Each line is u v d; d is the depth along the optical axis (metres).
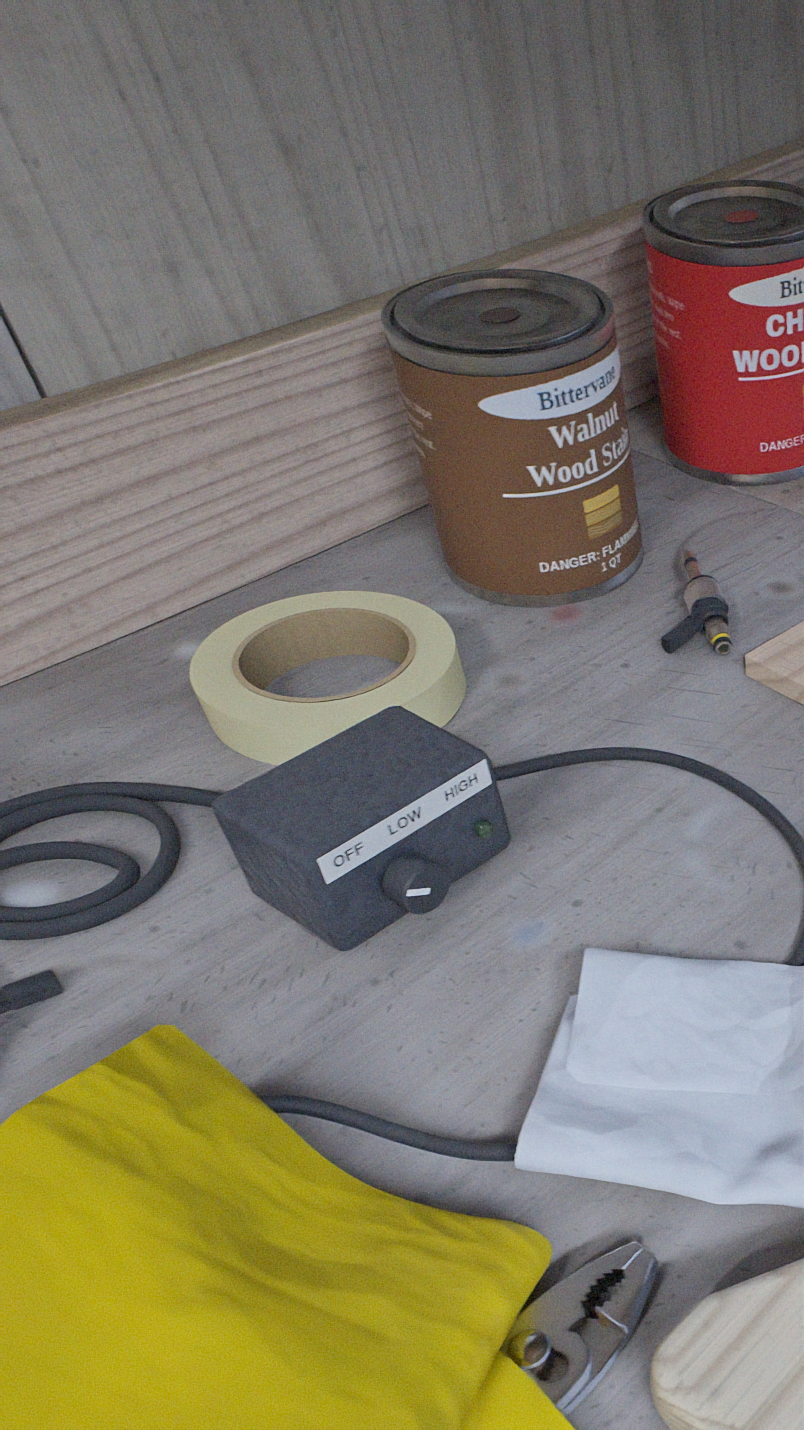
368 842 0.472
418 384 0.605
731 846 0.537
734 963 0.471
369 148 0.660
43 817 0.546
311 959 0.491
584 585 0.671
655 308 0.728
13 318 0.576
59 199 0.571
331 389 0.674
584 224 0.767
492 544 0.649
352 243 0.672
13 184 0.558
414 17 0.653
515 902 0.513
